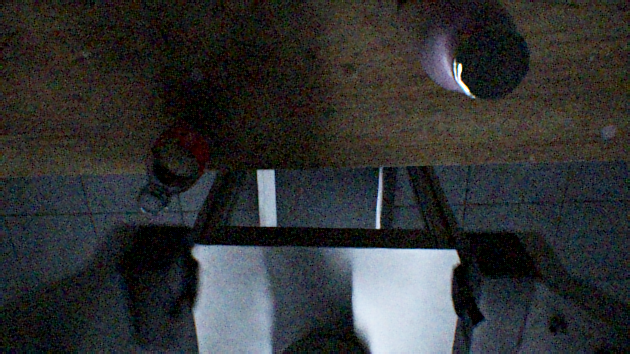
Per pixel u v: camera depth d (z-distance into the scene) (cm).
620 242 160.8
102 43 50.2
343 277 70.4
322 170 125.2
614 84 50.3
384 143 54.0
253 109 52.8
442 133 53.3
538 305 8.2
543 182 152.3
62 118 54.0
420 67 50.3
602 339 7.2
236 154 55.2
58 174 57.0
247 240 69.6
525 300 8.4
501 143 53.6
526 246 9.0
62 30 49.8
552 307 7.9
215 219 74.7
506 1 47.2
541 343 8.3
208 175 155.1
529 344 8.5
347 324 74.2
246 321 74.6
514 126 52.7
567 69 49.8
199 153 44.2
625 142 53.0
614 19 47.6
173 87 52.0
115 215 162.7
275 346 76.6
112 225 164.4
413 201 156.7
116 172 56.7
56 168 56.7
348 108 52.4
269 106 52.6
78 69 51.5
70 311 7.7
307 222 132.0
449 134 53.3
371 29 48.8
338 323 74.2
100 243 167.8
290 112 52.8
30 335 7.1
